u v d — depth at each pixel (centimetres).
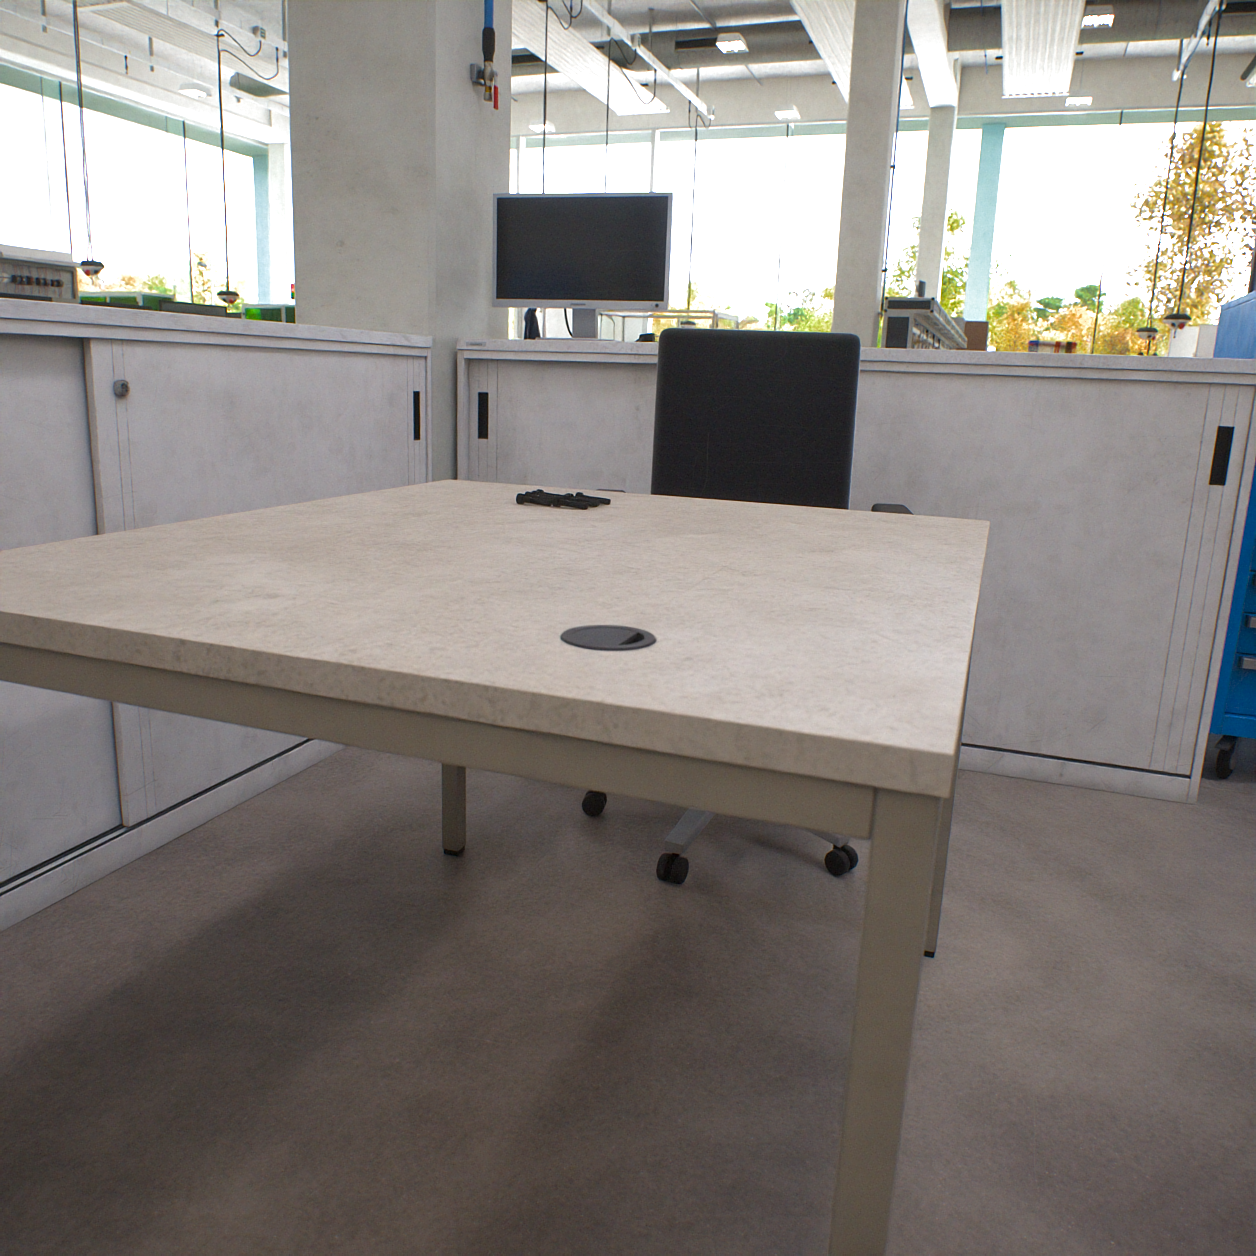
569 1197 114.9
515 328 2240.0
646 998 153.0
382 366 247.7
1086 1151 124.2
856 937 172.0
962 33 1509.2
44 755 171.3
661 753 60.7
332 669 67.5
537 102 2123.1
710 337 215.5
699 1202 114.8
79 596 83.3
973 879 193.8
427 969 158.4
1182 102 1727.2
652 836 207.7
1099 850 207.8
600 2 1586.5
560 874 190.4
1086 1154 123.7
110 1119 123.8
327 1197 113.5
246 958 159.3
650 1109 129.5
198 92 1894.0
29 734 168.0
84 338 168.2
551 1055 139.3
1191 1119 130.2
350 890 181.6
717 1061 139.2
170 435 186.8
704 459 218.6
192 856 191.8
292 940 164.9
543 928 171.5
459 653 70.4
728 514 149.1
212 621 76.7
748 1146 123.7
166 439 186.0
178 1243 106.4
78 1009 144.8
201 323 189.5
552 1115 127.8
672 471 219.9
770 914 178.6
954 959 166.2
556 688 63.3
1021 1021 150.1
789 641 76.9
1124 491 225.3
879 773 55.9
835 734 56.7
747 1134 125.7
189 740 200.2
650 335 286.5
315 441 226.8
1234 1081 137.8
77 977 152.4
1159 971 164.3
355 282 271.5
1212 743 274.9
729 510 153.8
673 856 189.0
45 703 170.4
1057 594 234.6
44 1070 131.8
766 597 92.4
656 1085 134.0
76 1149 118.7
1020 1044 144.8
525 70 1767.0
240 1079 132.0
